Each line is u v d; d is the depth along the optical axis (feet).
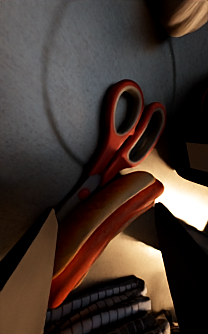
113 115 0.416
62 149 0.404
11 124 0.335
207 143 0.504
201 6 0.385
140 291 0.665
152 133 0.542
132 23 0.428
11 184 0.362
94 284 0.596
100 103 0.431
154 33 0.471
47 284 0.204
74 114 0.399
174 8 0.391
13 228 0.390
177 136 0.573
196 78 0.620
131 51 0.445
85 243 0.373
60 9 0.339
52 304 0.320
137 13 0.429
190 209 0.874
